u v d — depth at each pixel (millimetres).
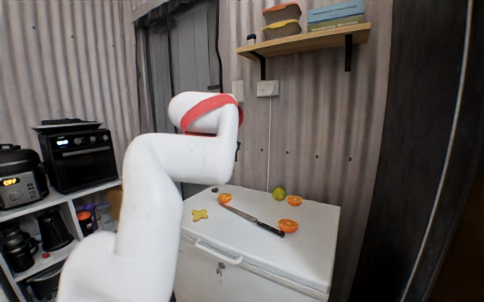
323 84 807
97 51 1349
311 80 818
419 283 236
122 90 1571
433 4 267
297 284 459
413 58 372
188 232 656
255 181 1097
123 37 1478
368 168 785
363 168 793
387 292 360
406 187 362
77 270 204
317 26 688
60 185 989
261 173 1083
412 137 357
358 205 837
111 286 191
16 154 825
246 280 566
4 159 777
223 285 636
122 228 212
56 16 1080
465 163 179
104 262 204
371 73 696
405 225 336
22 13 931
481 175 162
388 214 469
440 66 249
